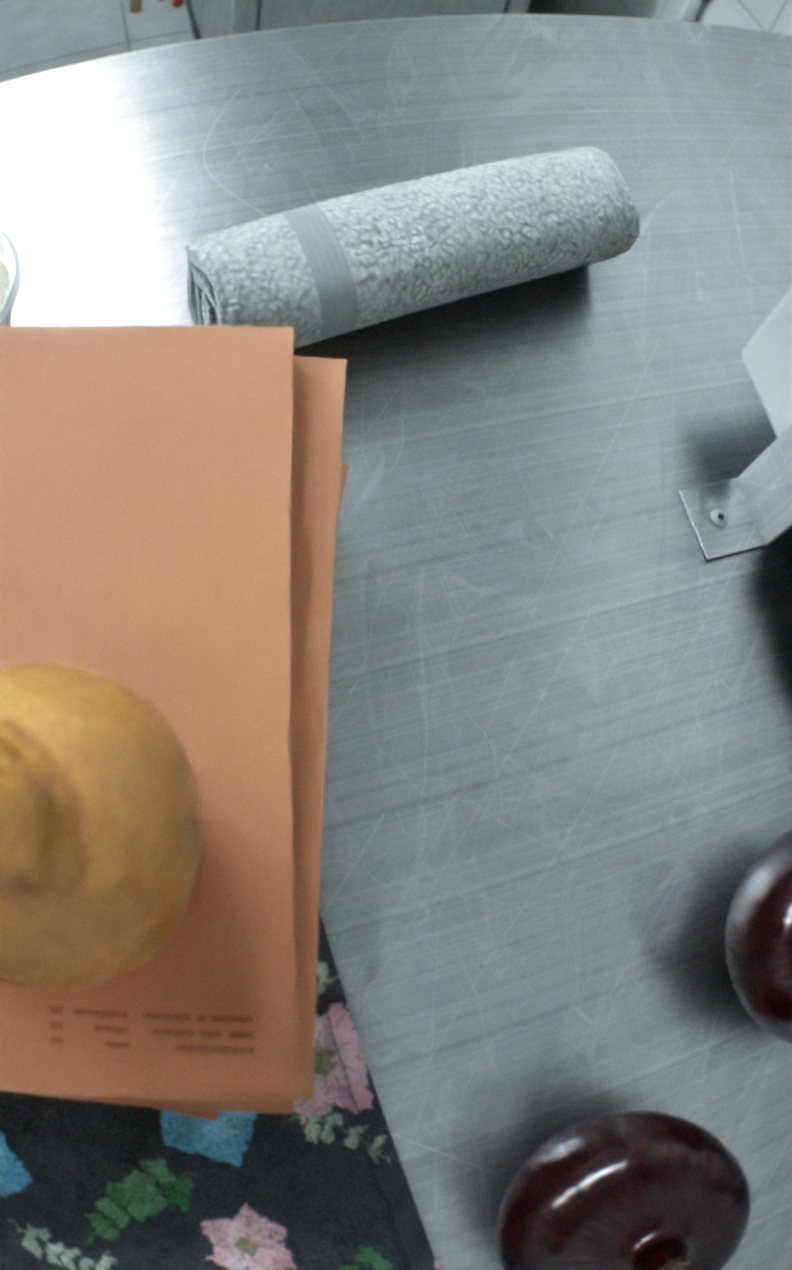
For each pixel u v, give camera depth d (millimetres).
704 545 373
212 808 246
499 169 354
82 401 270
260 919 240
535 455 376
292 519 284
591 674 353
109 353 275
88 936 180
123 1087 222
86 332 276
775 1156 308
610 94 448
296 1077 230
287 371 282
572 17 466
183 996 231
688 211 429
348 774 330
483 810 333
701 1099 312
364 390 373
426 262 342
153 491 266
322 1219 280
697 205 431
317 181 402
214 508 268
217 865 242
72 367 272
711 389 399
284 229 330
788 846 297
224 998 233
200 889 240
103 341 276
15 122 393
